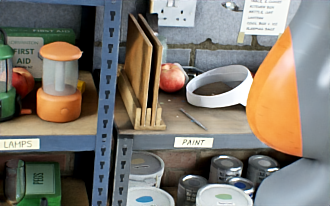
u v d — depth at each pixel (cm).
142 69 146.0
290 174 108.9
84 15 176.5
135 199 169.2
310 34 94.8
